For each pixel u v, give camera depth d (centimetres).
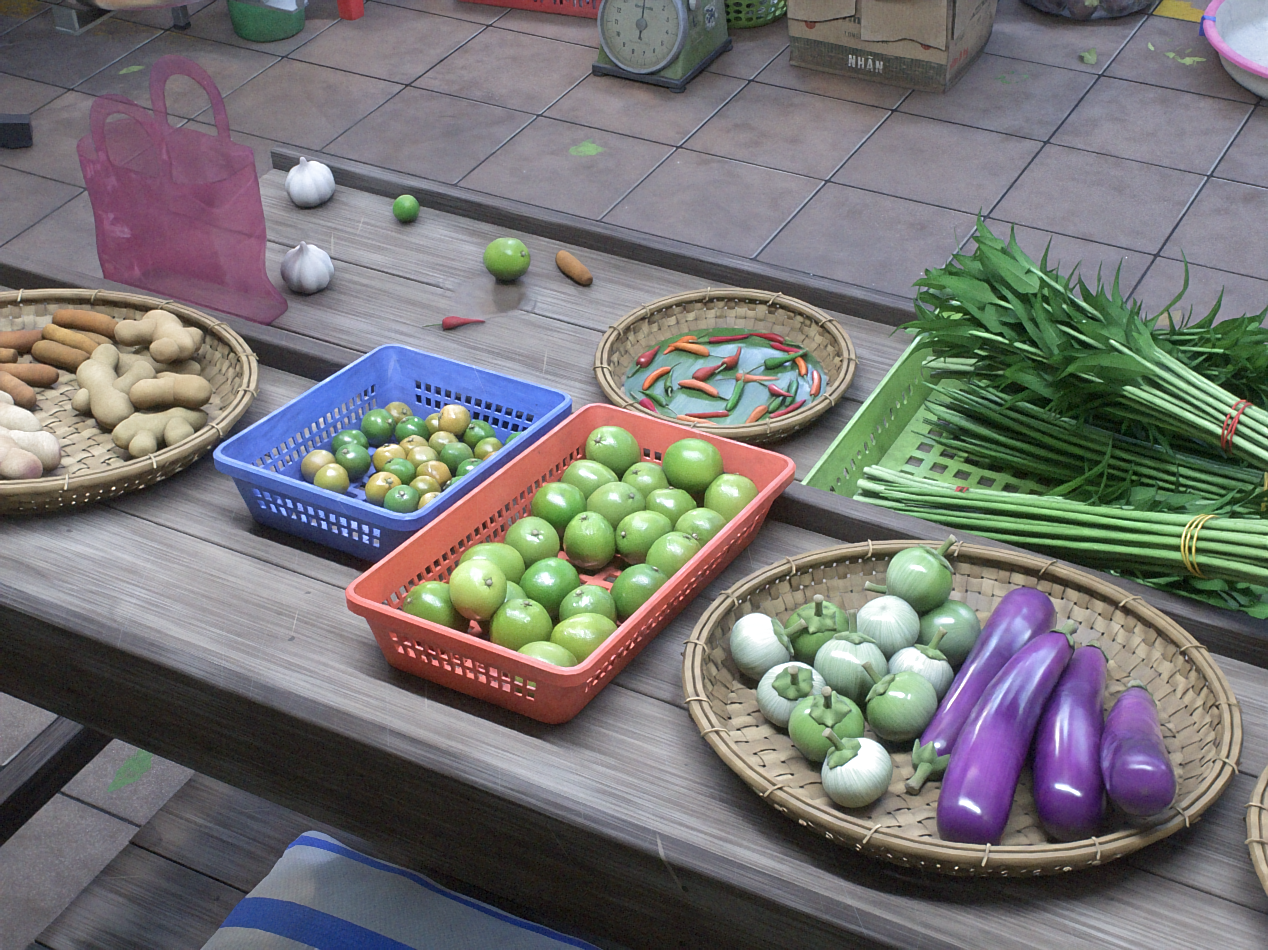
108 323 189.3
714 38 407.8
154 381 175.9
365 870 218.9
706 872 130.0
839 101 394.4
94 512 165.8
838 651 143.8
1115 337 164.8
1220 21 403.1
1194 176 366.4
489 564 146.5
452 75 409.3
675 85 398.7
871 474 179.1
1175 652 149.3
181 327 185.1
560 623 146.5
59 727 228.1
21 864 245.6
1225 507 177.7
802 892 128.3
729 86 401.1
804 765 139.8
